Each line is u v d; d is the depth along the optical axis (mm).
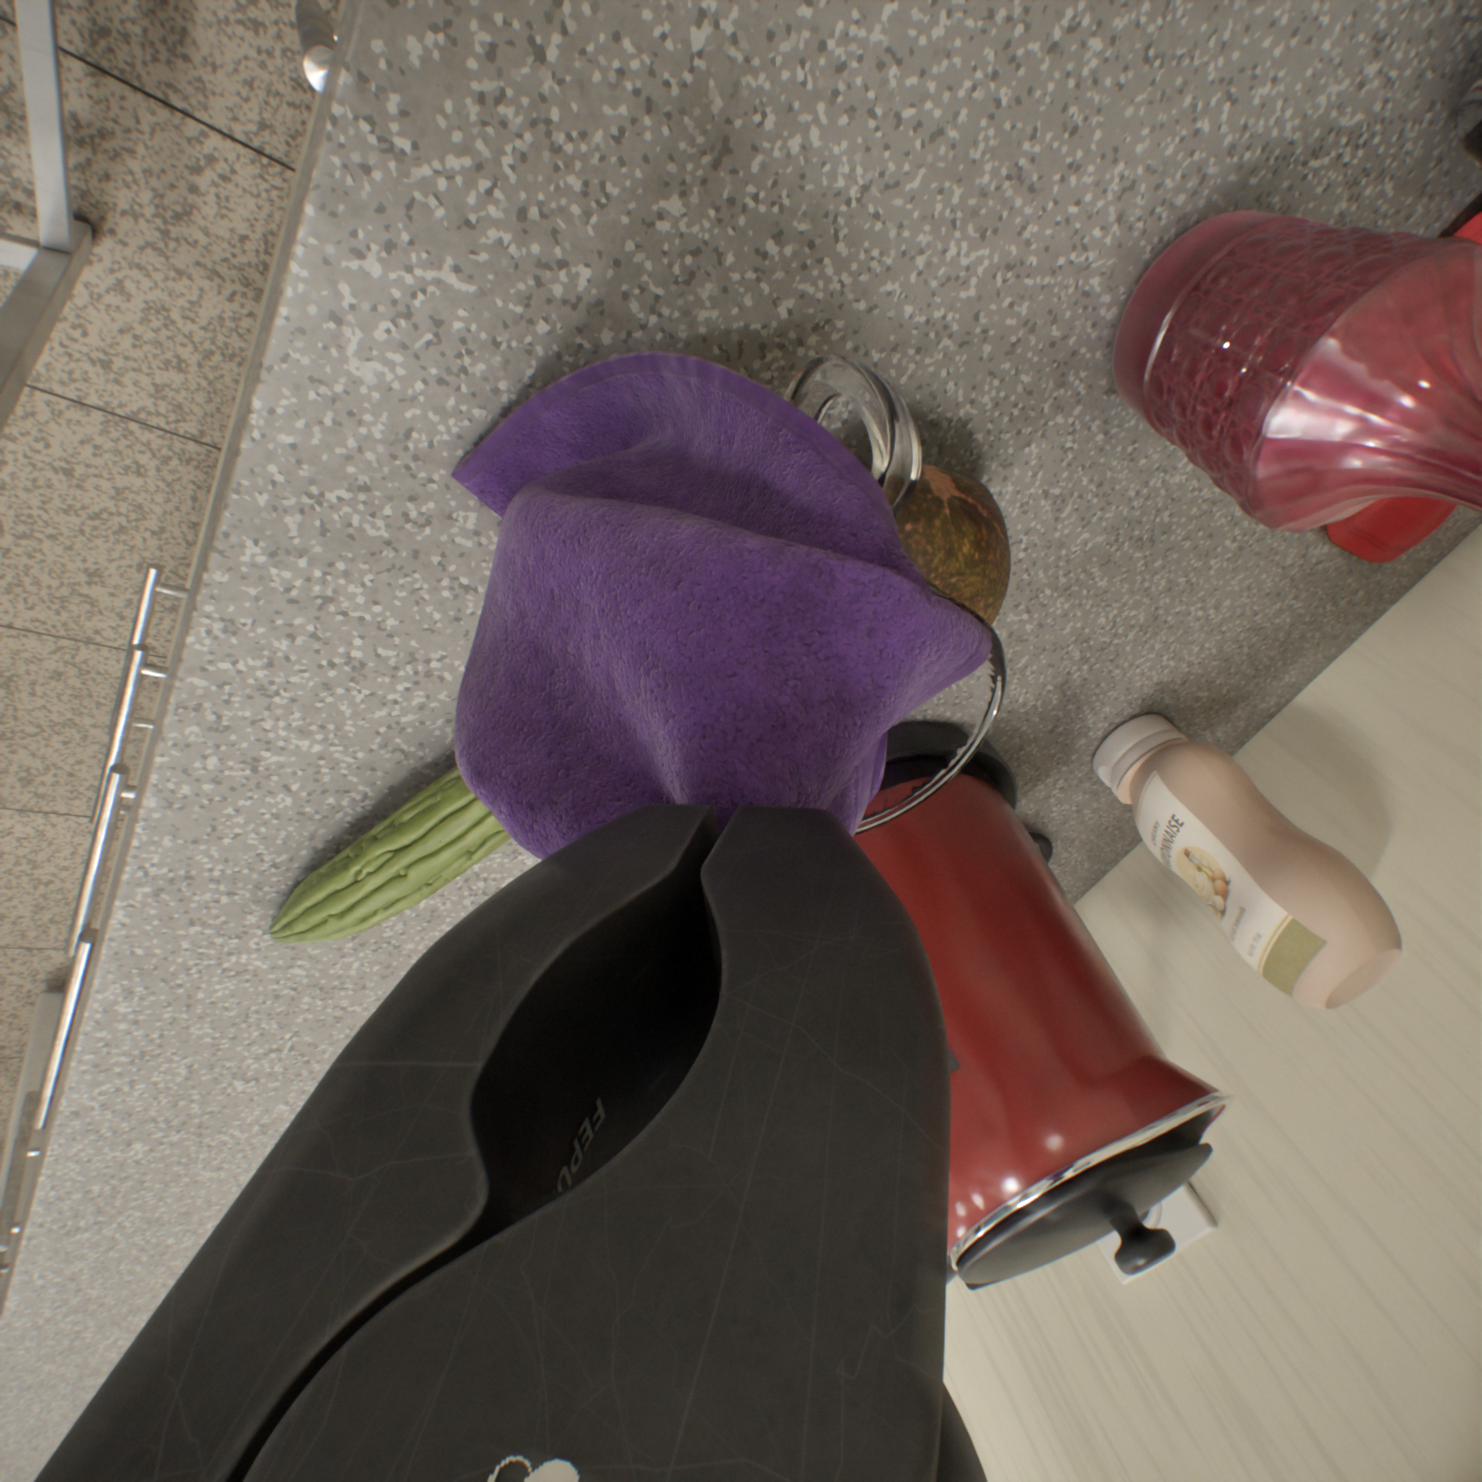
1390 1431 476
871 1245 70
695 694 159
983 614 290
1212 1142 570
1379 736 536
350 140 209
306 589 280
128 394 979
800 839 129
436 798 332
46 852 1341
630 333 263
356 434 254
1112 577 424
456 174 221
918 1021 90
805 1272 69
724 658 159
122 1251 512
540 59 212
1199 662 504
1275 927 421
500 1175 91
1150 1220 582
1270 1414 520
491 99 213
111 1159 448
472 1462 60
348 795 343
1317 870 409
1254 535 442
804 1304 67
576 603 183
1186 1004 598
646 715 166
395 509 273
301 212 217
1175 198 298
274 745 316
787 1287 68
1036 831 571
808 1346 64
